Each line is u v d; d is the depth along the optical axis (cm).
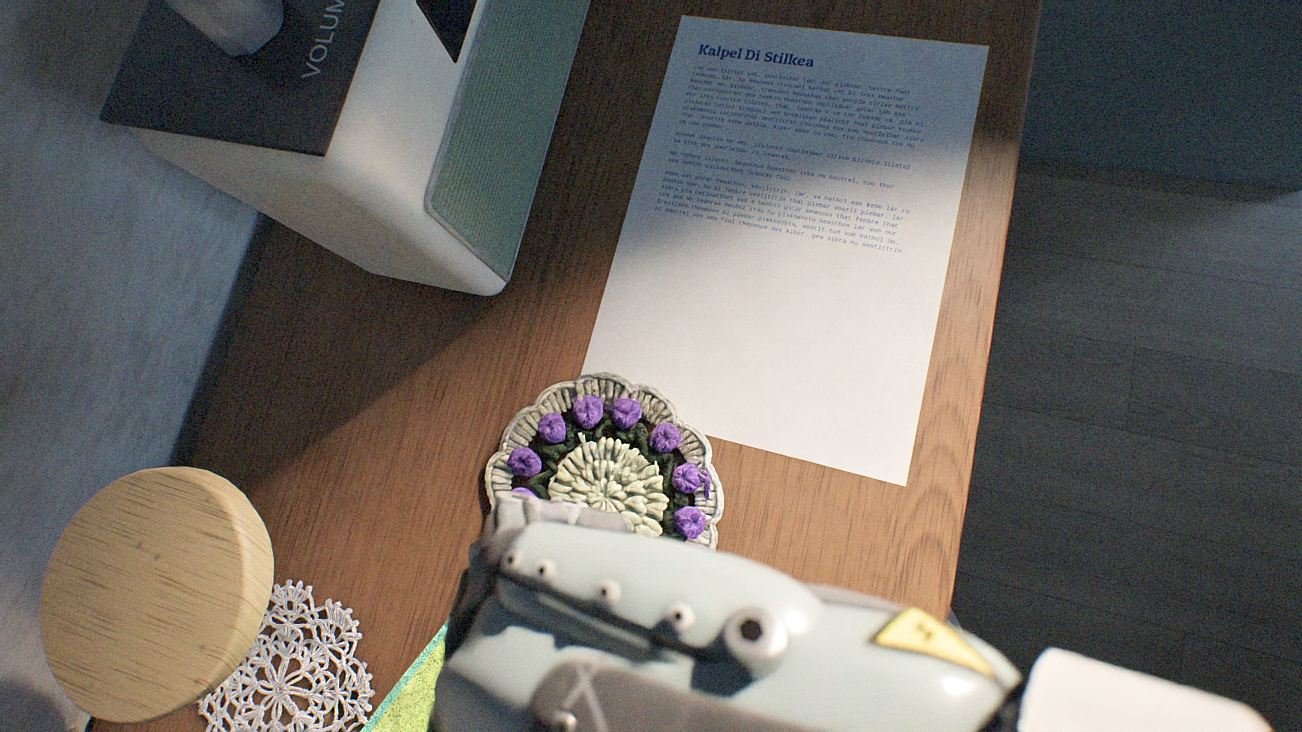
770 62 25.6
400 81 14.7
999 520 93.0
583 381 23.8
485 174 20.0
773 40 25.8
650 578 5.4
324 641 23.8
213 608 15.0
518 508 8.4
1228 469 89.0
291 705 23.6
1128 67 78.8
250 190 16.5
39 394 21.6
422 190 16.7
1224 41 71.6
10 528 21.6
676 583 5.3
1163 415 91.9
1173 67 77.1
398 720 19.4
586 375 23.8
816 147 24.5
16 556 22.0
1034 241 100.4
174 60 14.2
